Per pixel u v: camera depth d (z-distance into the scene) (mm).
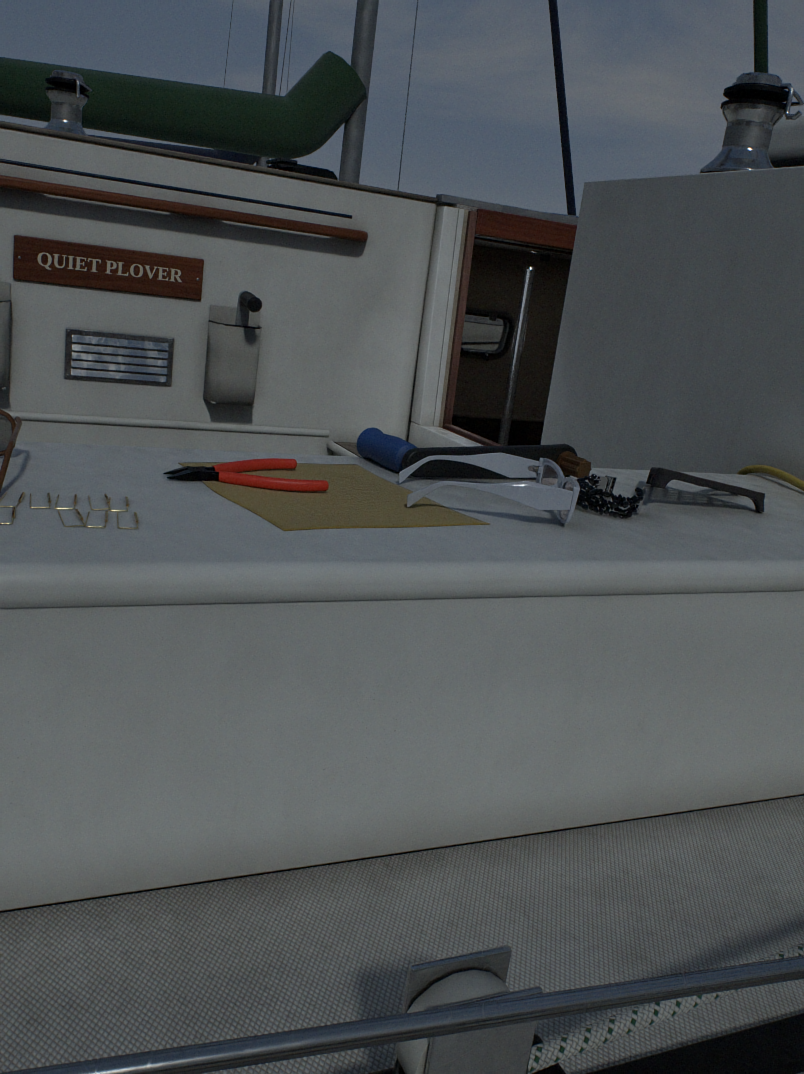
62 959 613
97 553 625
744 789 923
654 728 849
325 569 667
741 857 835
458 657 739
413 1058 469
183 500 788
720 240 1445
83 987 592
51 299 2257
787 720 919
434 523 818
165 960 624
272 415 2559
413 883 738
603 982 657
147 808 669
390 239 2549
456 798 780
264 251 2425
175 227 2322
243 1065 169
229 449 2538
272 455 1024
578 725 811
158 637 635
